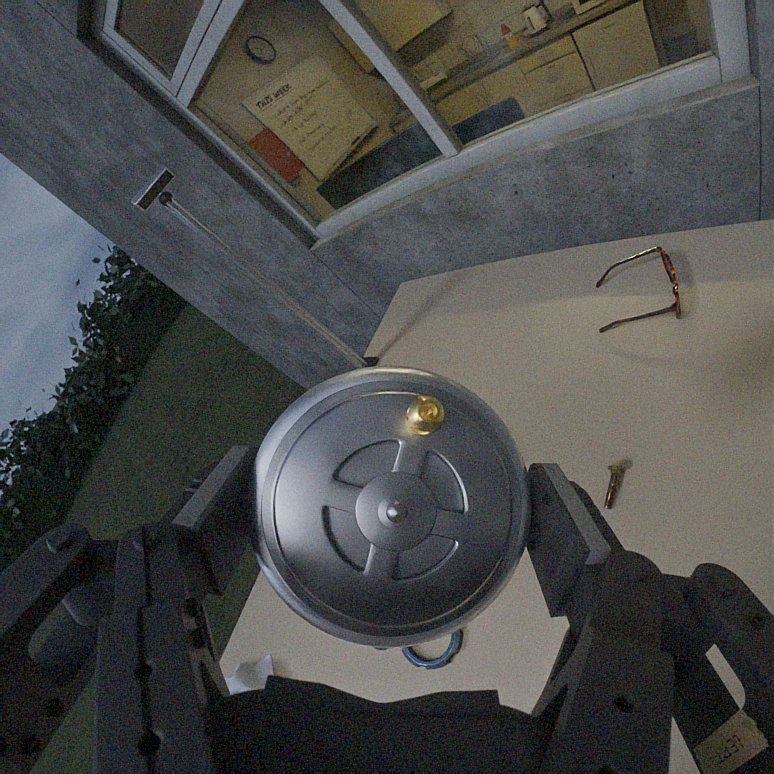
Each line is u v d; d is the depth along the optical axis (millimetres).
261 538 82
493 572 78
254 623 654
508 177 673
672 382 405
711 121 383
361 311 1396
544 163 607
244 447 94
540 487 87
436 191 783
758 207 445
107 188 1183
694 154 441
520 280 712
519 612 385
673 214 557
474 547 78
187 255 1485
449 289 856
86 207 1379
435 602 74
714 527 289
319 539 77
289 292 1467
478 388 636
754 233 395
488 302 741
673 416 384
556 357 559
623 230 651
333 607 73
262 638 616
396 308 964
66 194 1323
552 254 689
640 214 598
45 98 784
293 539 77
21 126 936
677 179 495
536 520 86
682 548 303
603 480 410
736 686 200
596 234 695
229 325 2069
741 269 392
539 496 86
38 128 928
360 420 85
